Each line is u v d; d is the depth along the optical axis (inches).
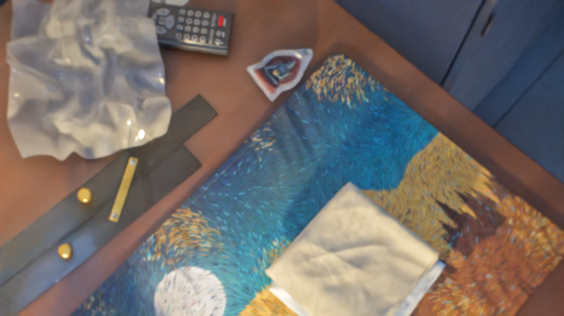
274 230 42.72
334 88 45.13
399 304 41.42
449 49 56.01
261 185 43.38
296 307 41.47
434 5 53.91
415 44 58.19
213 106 44.65
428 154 44.28
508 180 44.16
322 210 42.41
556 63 86.67
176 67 45.19
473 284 42.36
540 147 83.97
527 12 62.85
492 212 43.50
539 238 43.21
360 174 43.79
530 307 42.27
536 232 43.29
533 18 67.94
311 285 41.47
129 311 41.21
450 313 41.89
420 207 43.42
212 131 44.24
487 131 44.91
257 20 46.21
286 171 43.66
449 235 43.05
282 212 43.01
